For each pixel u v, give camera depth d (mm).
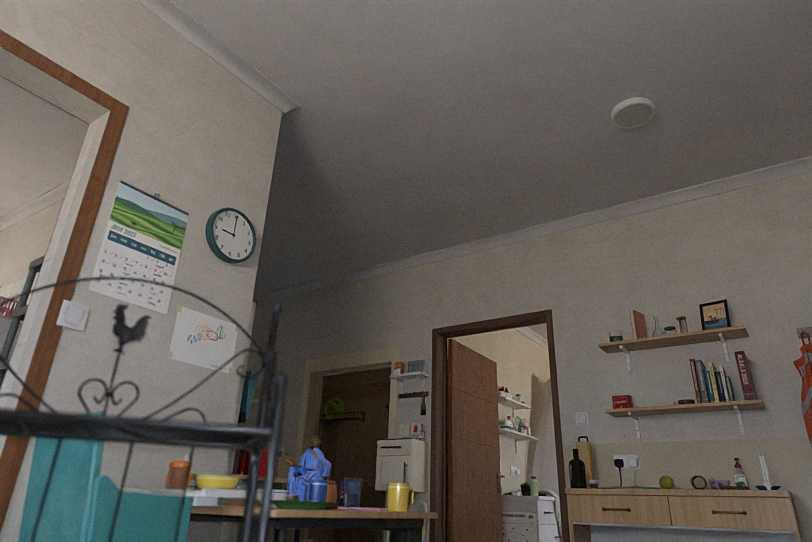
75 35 2042
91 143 2082
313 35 2525
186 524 1428
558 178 3545
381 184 3674
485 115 3001
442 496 3942
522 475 5638
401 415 4273
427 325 4443
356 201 3888
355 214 4062
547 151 3284
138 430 876
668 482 2867
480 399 4681
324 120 3081
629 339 3516
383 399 7306
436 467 3954
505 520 4739
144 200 2134
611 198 3751
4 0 1856
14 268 3893
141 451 1926
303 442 4732
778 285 3159
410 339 4488
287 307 5480
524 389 6144
